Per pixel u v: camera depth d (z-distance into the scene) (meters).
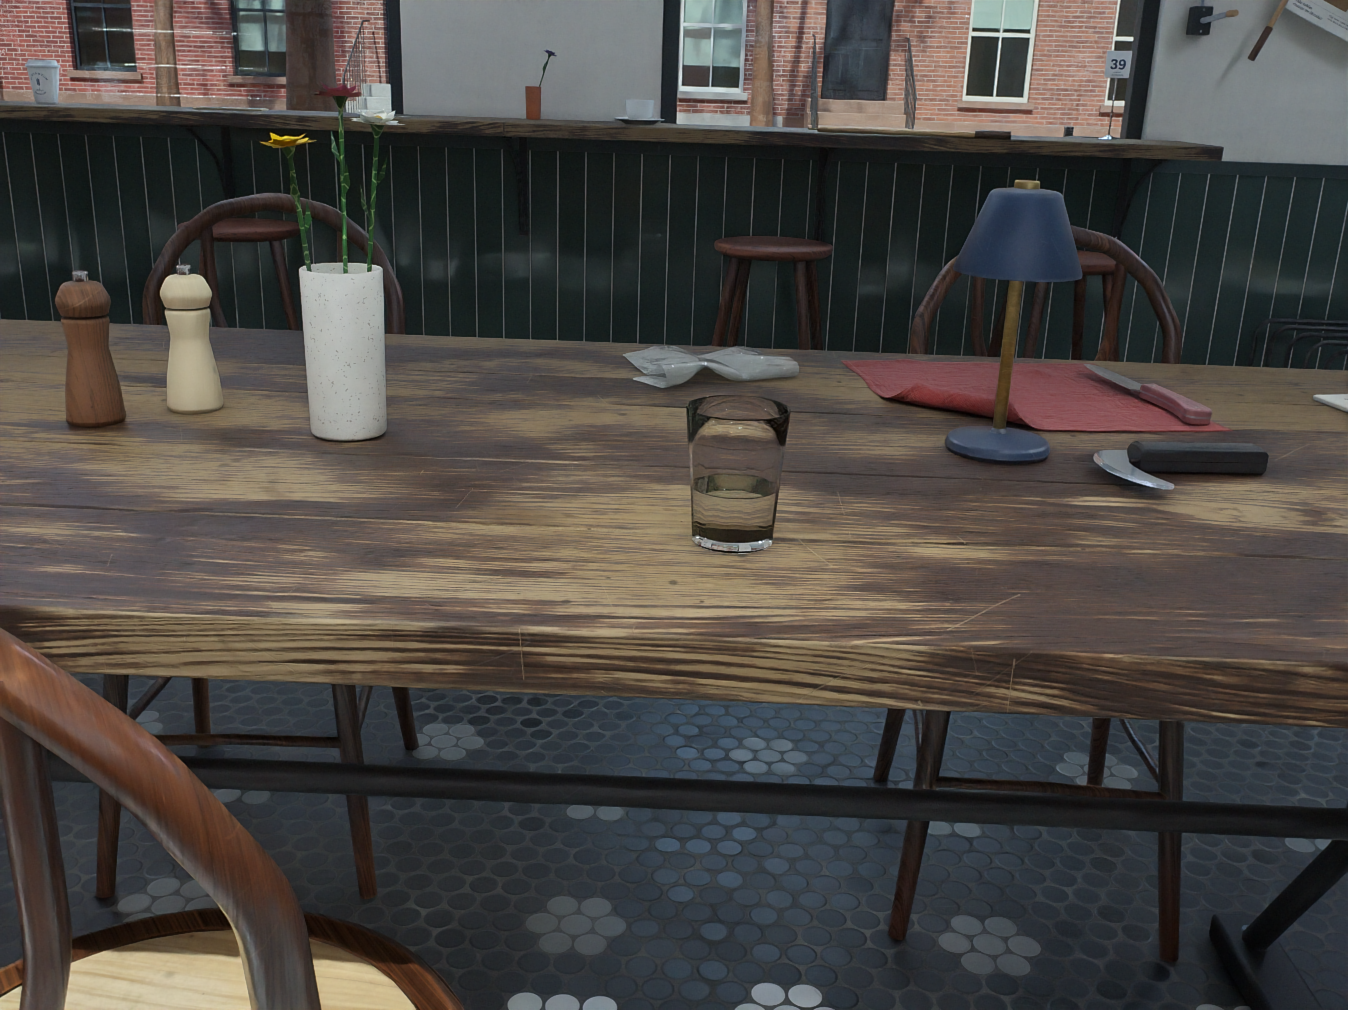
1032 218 1.091
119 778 0.461
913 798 1.301
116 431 1.160
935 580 0.873
